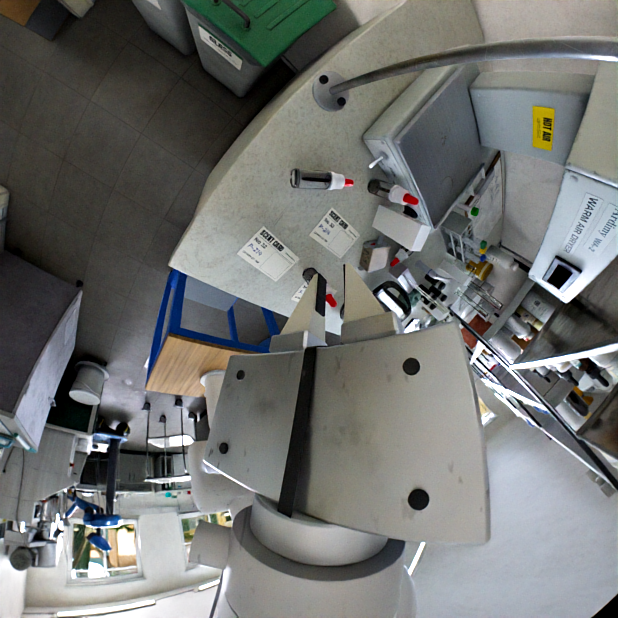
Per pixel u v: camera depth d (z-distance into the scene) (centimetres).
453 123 21.0
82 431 86.8
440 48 18.6
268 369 9.6
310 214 28.4
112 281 101.3
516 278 76.7
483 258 39.1
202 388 64.4
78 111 51.1
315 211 28.4
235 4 25.0
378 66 19.1
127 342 128.3
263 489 5.4
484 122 21.0
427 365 5.5
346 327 9.8
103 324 112.3
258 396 8.9
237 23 28.1
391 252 39.6
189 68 62.9
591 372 13.1
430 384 5.1
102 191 75.7
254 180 23.1
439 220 30.9
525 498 71.2
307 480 5.0
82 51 36.9
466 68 16.7
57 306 68.1
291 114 20.1
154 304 121.6
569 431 24.2
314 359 8.3
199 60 62.3
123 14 35.5
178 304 57.9
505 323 68.7
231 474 6.5
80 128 55.7
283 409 7.6
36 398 43.2
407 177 24.0
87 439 90.9
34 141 45.7
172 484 253.5
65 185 64.5
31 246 66.6
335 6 30.1
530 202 41.9
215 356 56.7
